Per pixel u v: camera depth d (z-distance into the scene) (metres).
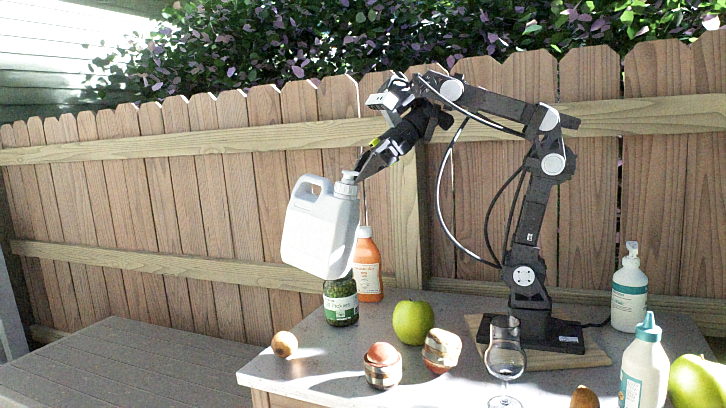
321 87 1.403
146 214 1.882
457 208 1.291
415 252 1.276
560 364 0.795
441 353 0.790
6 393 1.314
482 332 0.916
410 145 0.874
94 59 2.917
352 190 0.851
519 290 0.862
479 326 0.943
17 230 2.392
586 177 1.127
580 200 1.144
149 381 1.347
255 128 1.497
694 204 1.033
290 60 2.608
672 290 1.089
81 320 2.279
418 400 0.743
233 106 1.569
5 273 2.236
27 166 2.226
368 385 0.798
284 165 1.523
